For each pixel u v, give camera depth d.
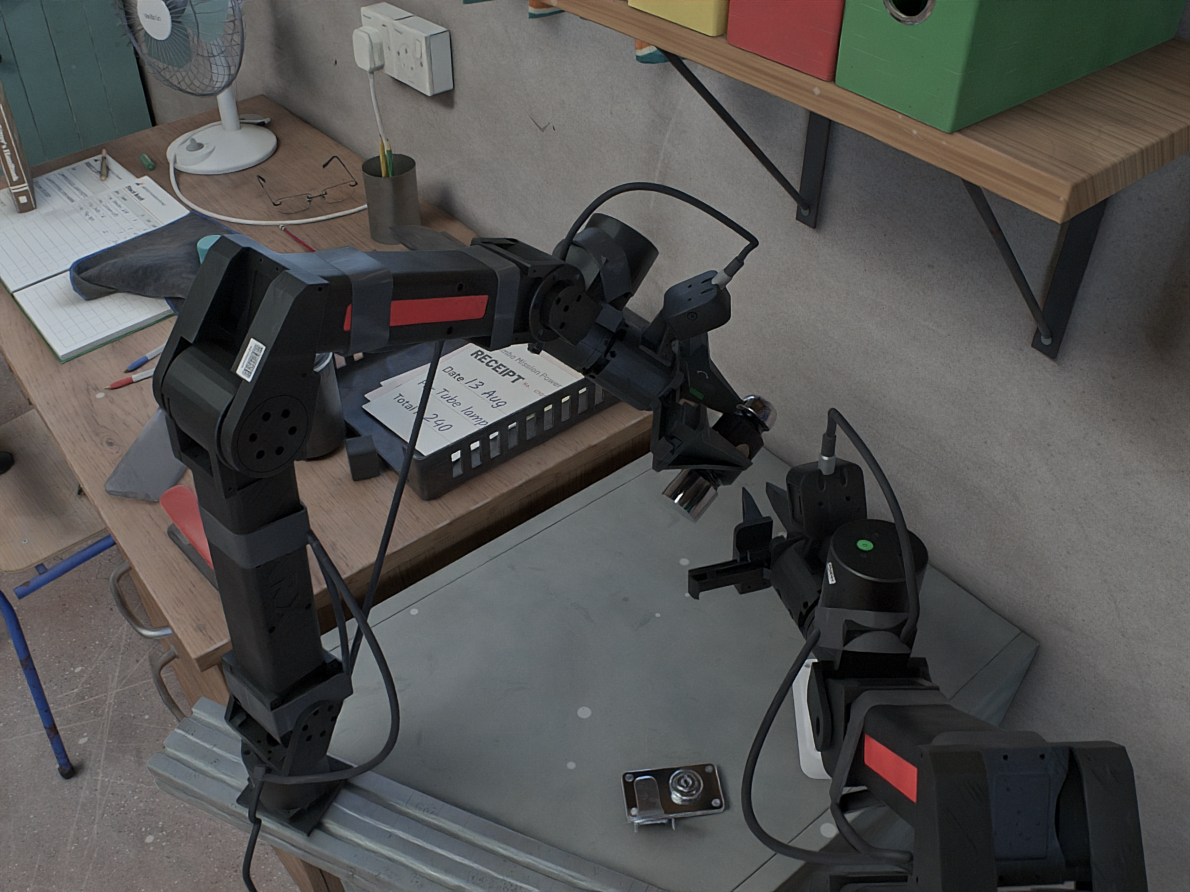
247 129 1.724
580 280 0.757
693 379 0.901
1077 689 0.981
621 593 1.035
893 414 1.027
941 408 0.973
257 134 1.716
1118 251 0.758
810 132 0.935
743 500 0.820
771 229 1.048
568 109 1.218
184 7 1.453
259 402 0.556
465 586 1.038
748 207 1.059
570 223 1.321
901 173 0.888
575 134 1.229
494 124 1.363
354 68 1.595
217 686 1.055
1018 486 0.938
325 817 0.800
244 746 0.773
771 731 0.915
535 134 1.294
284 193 1.600
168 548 1.028
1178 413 0.774
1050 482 0.906
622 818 0.849
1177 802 0.934
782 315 1.091
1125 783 0.387
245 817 0.802
